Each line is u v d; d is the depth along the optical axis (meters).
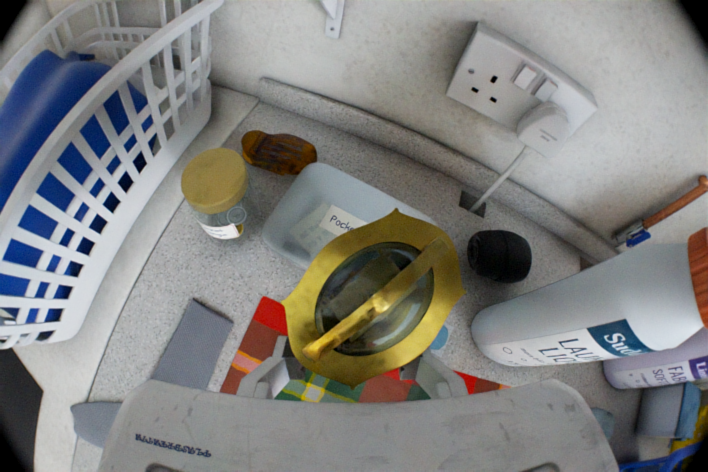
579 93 0.200
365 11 0.247
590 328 0.159
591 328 0.158
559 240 0.406
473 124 0.327
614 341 0.145
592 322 0.157
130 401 0.084
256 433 0.084
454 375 0.117
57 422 0.185
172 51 0.321
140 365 0.250
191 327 0.276
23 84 0.169
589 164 0.285
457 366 0.309
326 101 0.372
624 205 0.299
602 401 0.309
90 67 0.204
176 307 0.284
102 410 0.213
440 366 0.123
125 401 0.084
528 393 0.094
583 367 0.328
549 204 0.371
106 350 0.245
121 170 0.238
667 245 0.122
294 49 0.320
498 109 0.263
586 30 0.162
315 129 0.406
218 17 0.294
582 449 0.063
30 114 0.180
